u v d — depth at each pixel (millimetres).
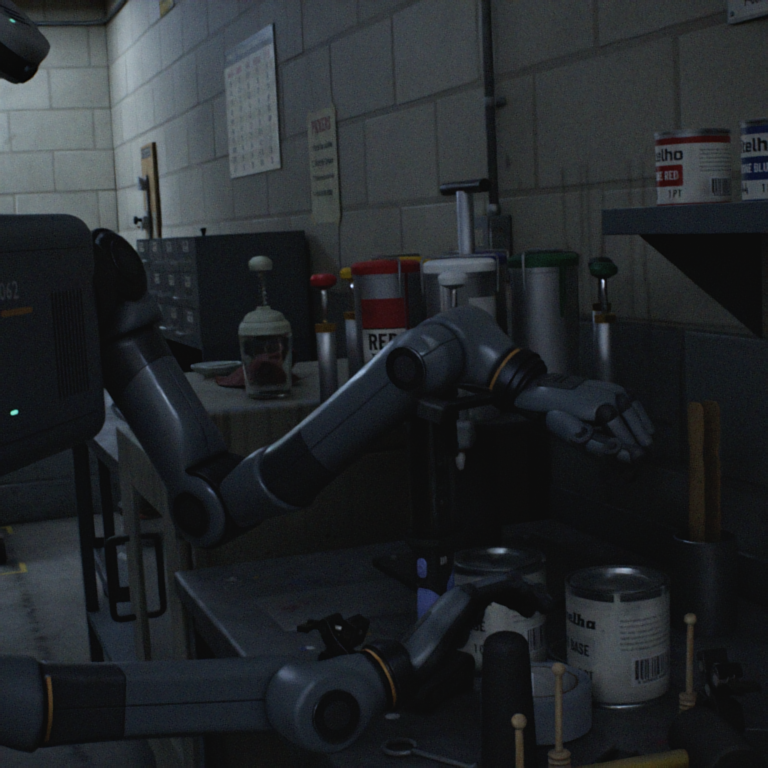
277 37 3322
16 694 957
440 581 1277
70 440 1232
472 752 1159
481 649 1347
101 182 6030
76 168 5979
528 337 1559
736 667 1131
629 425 1116
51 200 5953
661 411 1762
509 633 1072
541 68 1995
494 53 2142
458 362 1162
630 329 1820
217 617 1611
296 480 1260
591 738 1176
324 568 1824
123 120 5699
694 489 1453
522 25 2037
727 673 1126
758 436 1559
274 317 1948
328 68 2959
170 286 3431
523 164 2083
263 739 1969
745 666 1340
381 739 1199
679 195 1380
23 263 1132
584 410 1112
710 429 1449
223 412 1888
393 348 1155
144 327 1376
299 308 3214
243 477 1298
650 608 1232
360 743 1192
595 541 1901
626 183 1794
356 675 1042
